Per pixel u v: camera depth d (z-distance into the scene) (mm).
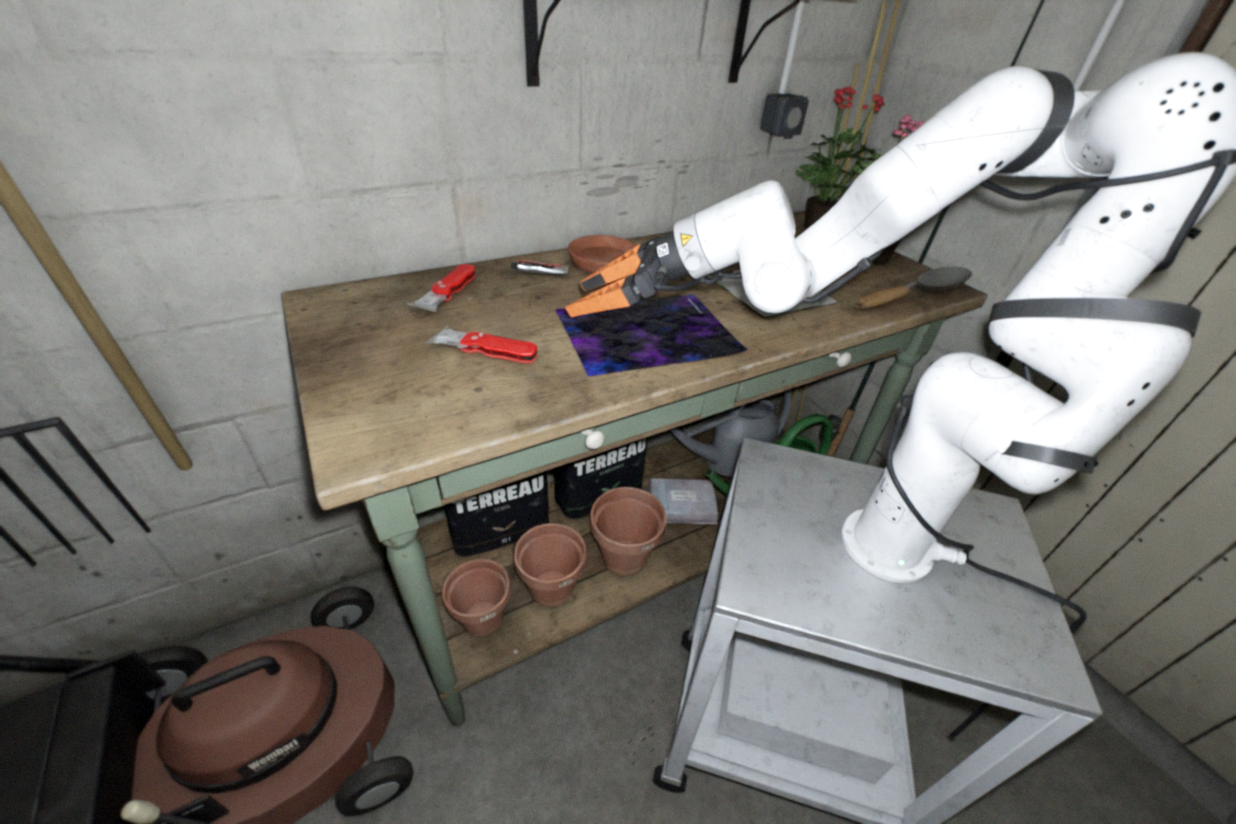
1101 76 1020
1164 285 1082
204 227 870
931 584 740
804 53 1228
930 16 1246
